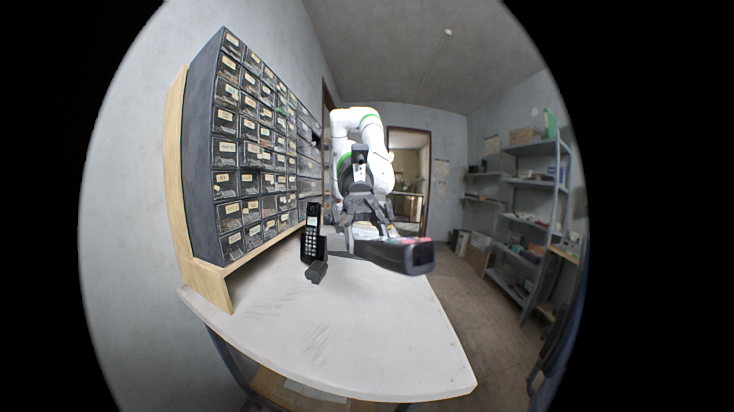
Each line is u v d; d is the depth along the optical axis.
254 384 0.513
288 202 0.492
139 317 0.142
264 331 0.219
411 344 0.191
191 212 0.217
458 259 2.086
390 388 0.137
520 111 0.626
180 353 0.249
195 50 0.175
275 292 0.322
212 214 0.195
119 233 0.105
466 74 0.985
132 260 0.141
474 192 2.071
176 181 0.195
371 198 0.281
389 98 2.250
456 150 2.228
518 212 0.939
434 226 2.784
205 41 0.189
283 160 0.402
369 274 0.398
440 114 2.130
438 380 0.128
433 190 2.610
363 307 0.282
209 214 0.198
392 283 0.352
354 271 0.415
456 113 1.984
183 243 0.237
